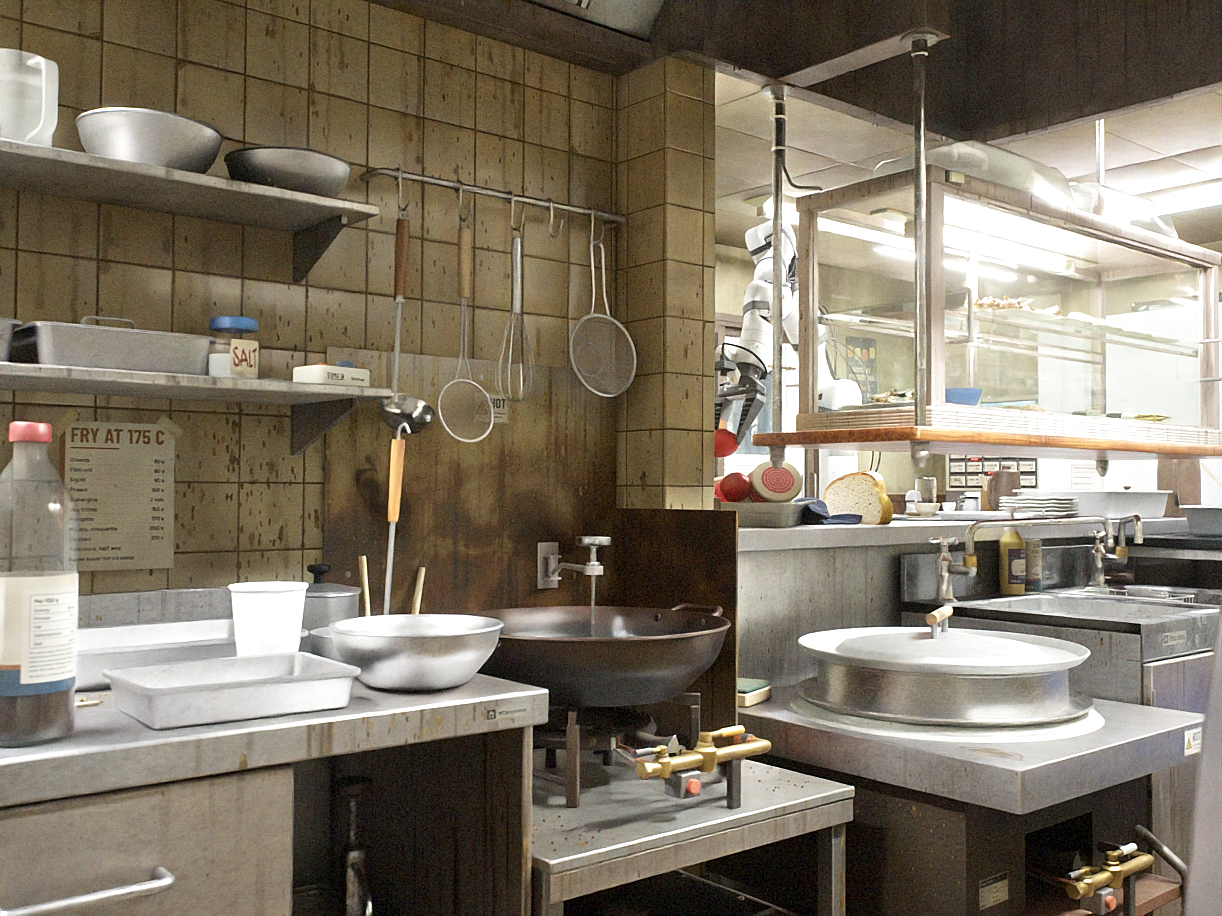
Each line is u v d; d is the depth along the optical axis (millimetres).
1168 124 4310
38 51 1529
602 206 2140
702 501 2097
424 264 1897
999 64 2568
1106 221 2395
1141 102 2282
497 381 1973
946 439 1948
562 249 2078
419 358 1877
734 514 1896
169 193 1517
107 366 1387
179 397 1599
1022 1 2530
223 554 1674
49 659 1043
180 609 1613
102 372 1352
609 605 2121
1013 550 2620
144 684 1236
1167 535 3090
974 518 2963
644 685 1590
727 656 1901
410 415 1801
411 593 1860
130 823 1057
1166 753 1822
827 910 1695
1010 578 2621
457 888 1464
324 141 1787
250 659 1310
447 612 1902
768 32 2215
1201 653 2205
